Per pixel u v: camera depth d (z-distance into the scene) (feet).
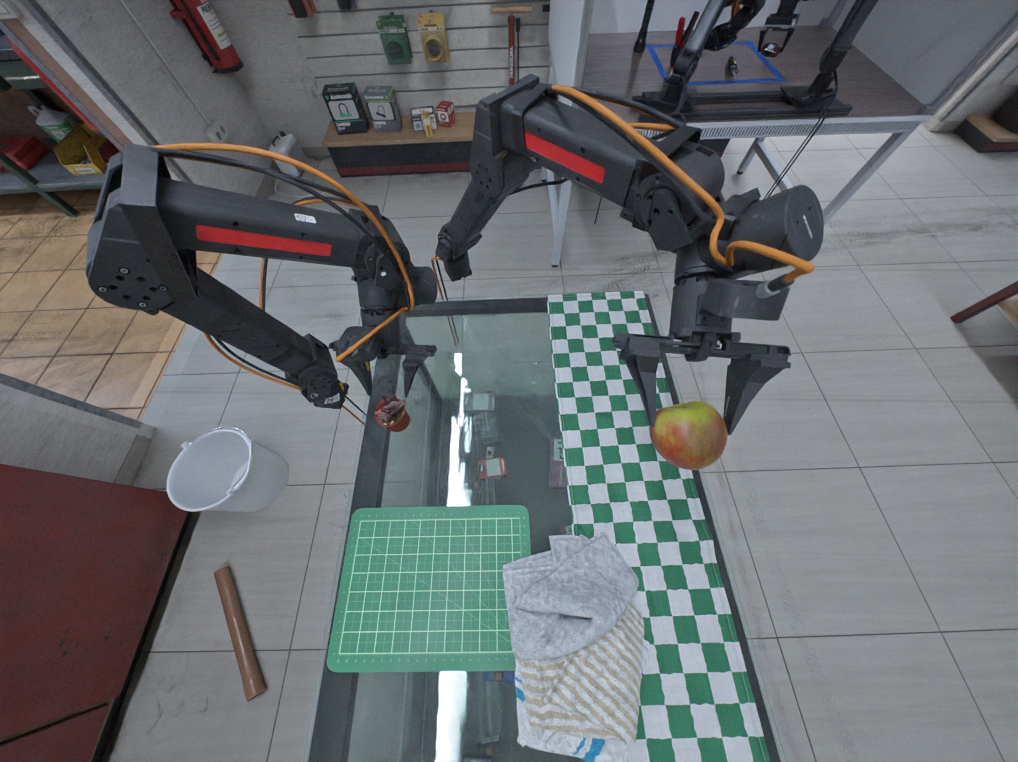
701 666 1.509
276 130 8.213
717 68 5.113
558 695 1.323
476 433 3.952
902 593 4.095
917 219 7.090
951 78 4.206
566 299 2.496
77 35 4.499
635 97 4.593
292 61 7.063
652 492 1.857
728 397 1.162
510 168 1.455
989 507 4.505
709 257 1.047
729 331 1.041
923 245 6.740
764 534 4.441
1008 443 4.889
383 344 1.708
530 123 1.203
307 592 4.281
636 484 1.878
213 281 1.313
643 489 1.866
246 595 4.283
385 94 7.005
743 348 1.122
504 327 6.091
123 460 4.905
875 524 4.454
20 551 2.914
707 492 4.701
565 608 1.396
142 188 0.926
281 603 4.234
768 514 4.550
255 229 1.134
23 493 2.948
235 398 5.583
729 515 4.557
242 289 6.696
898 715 3.595
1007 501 4.532
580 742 1.320
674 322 1.137
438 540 1.772
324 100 7.041
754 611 4.059
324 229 1.261
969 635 3.889
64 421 4.259
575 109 1.196
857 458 4.855
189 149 1.001
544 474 3.714
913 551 4.298
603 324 2.382
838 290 6.273
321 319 6.291
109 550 3.572
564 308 2.459
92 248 1.001
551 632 1.439
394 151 7.789
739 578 4.220
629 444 1.983
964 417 5.088
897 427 5.046
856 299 6.165
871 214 7.196
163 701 3.821
